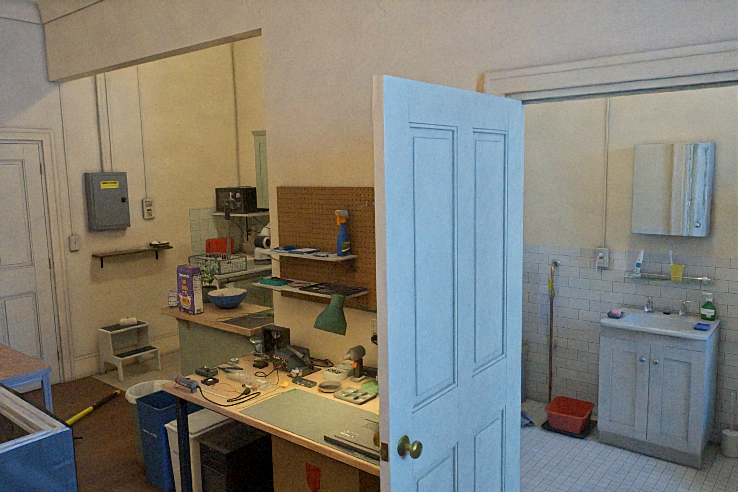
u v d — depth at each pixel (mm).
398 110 1627
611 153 3905
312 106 2972
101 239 5230
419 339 1800
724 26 1829
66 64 4566
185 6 3535
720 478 3314
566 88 2159
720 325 3615
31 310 4819
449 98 1839
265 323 3373
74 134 4988
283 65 3069
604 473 3393
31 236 4780
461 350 2006
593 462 3520
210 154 6066
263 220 6197
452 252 1941
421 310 1799
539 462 3533
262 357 3029
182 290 3672
